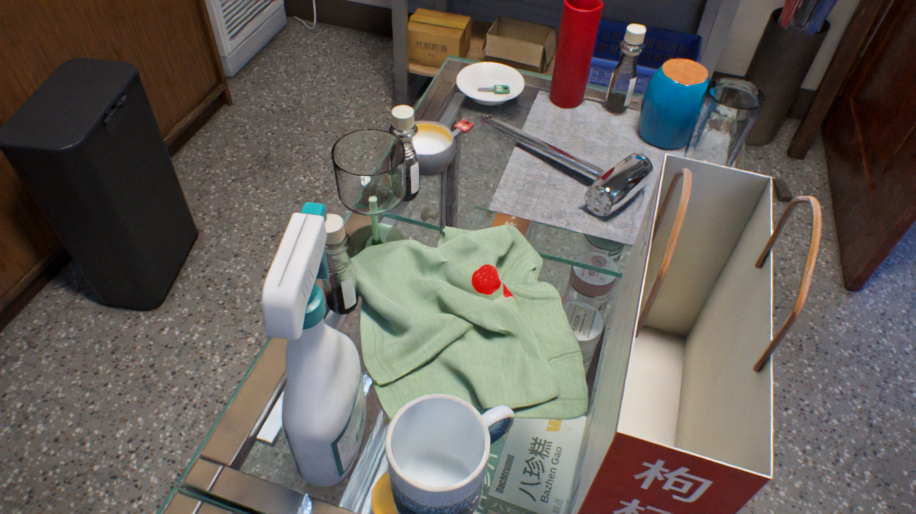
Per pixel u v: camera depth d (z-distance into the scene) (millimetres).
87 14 1865
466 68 1037
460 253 765
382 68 2842
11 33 1654
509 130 941
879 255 1925
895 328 1964
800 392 1806
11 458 1618
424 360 679
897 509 1593
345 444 566
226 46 2662
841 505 1595
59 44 1800
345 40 2990
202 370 1801
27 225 1838
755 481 376
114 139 1606
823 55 2462
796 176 2428
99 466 1610
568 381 681
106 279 1824
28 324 1888
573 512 524
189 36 2312
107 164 1588
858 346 1916
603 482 439
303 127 2546
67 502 1549
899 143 1939
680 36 2394
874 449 1697
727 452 462
